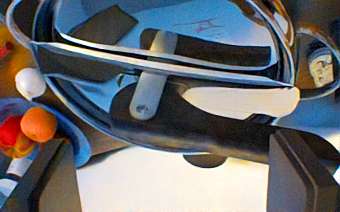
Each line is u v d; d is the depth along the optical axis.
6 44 0.584
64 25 0.326
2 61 0.633
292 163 0.102
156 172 0.667
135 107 0.303
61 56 0.339
